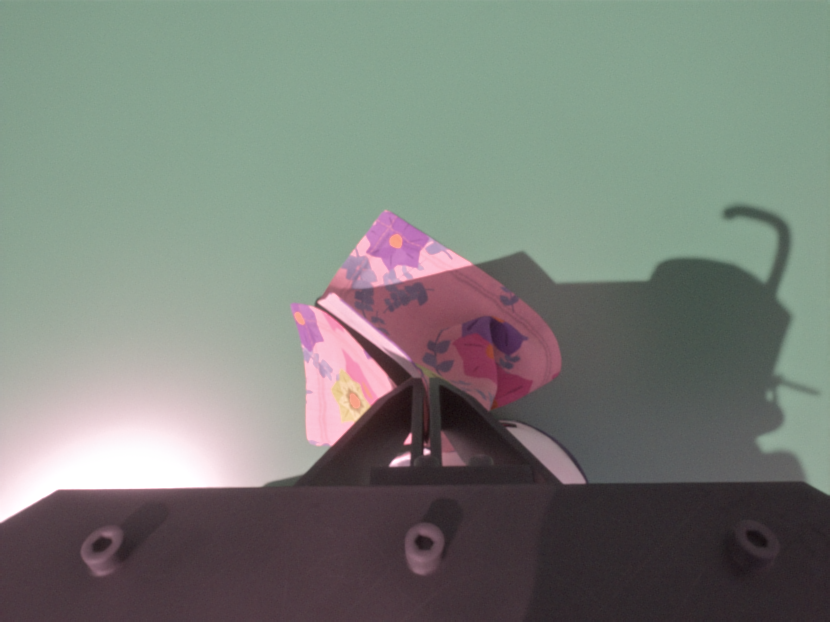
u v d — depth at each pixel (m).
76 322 0.273
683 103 0.292
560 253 0.281
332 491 0.067
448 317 0.275
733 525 0.062
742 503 0.064
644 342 0.277
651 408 0.273
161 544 0.062
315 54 0.291
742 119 0.291
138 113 0.285
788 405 0.275
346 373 0.247
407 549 0.058
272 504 0.066
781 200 0.287
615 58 0.294
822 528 0.061
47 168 0.281
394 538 0.062
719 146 0.289
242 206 0.281
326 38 0.292
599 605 0.055
